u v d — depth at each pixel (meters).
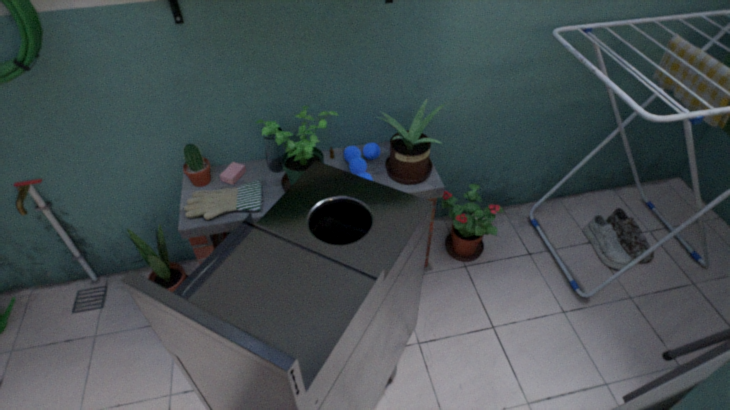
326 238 1.400
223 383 0.938
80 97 1.418
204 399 1.151
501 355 1.709
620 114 1.987
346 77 1.574
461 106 1.768
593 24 1.570
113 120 1.495
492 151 1.972
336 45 1.485
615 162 2.205
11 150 1.488
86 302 1.873
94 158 1.576
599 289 1.816
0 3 1.196
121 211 1.759
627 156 2.194
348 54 1.516
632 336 1.760
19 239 1.744
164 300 0.782
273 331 0.914
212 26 1.359
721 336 1.212
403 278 1.188
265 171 1.680
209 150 1.656
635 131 2.083
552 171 2.149
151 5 1.282
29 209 1.660
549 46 1.666
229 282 0.997
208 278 1.004
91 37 1.305
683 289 1.908
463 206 1.989
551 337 1.759
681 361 1.688
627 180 2.325
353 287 0.987
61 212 1.701
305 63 1.505
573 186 2.262
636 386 1.624
